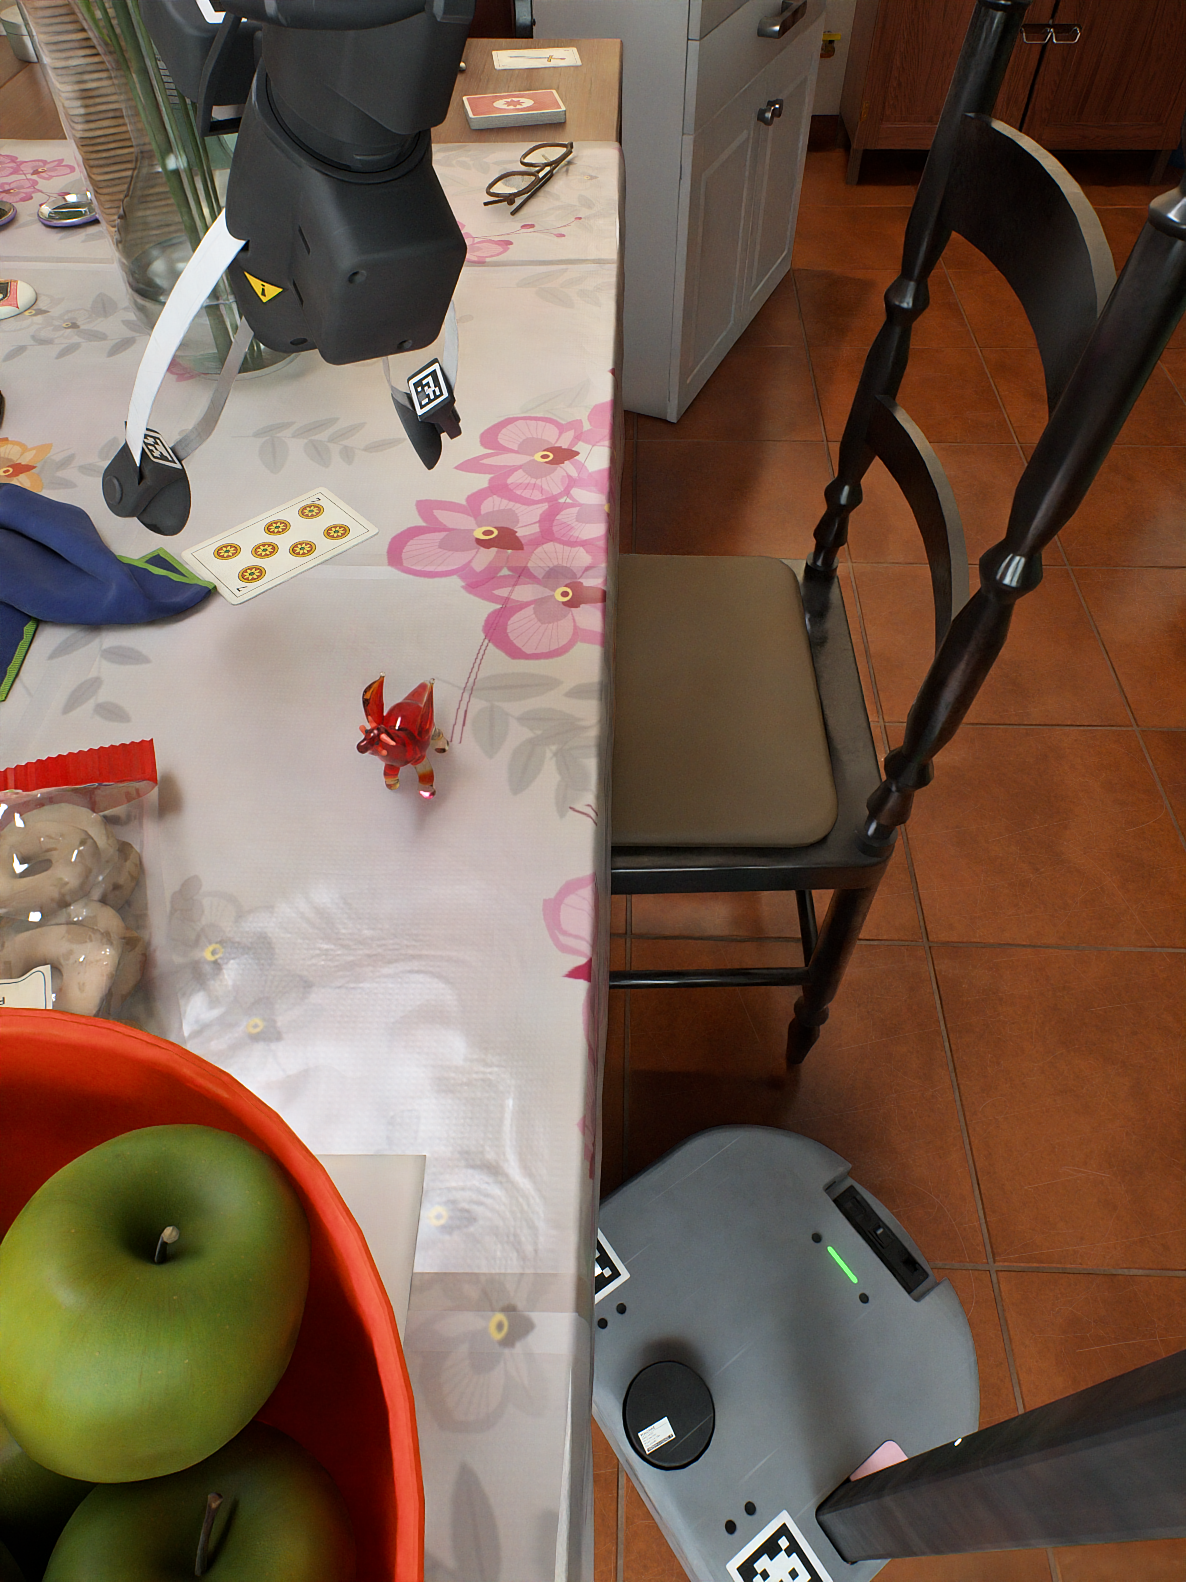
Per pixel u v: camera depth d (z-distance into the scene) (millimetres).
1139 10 2429
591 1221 349
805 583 1030
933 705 677
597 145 928
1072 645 1597
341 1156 344
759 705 885
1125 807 1391
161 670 498
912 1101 1129
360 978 389
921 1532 548
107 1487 216
